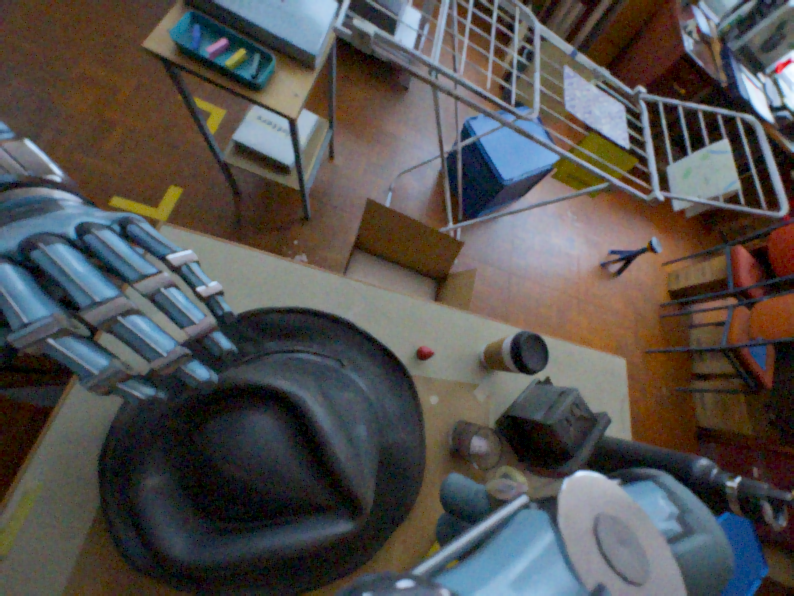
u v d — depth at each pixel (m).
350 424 0.246
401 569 0.314
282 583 0.265
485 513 0.085
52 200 0.198
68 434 0.236
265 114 0.941
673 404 1.843
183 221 0.948
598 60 2.203
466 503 0.090
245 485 0.175
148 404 0.145
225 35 0.616
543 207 1.773
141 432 0.246
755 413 1.823
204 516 0.181
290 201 1.115
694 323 2.211
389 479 0.310
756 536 1.333
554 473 0.340
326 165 1.218
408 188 1.371
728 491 0.294
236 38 0.618
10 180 0.185
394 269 1.042
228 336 0.293
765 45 1.668
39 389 0.571
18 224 0.151
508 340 0.350
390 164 1.361
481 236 1.494
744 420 1.688
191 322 0.159
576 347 0.517
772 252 1.580
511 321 1.440
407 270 1.063
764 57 1.731
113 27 1.001
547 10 1.470
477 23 1.959
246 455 0.180
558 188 1.888
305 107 1.243
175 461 0.187
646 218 2.297
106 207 0.872
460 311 0.432
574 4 1.981
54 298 0.136
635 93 0.833
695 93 1.733
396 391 0.349
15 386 0.460
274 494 0.179
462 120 1.653
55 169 0.223
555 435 0.330
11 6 0.894
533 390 0.422
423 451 0.338
